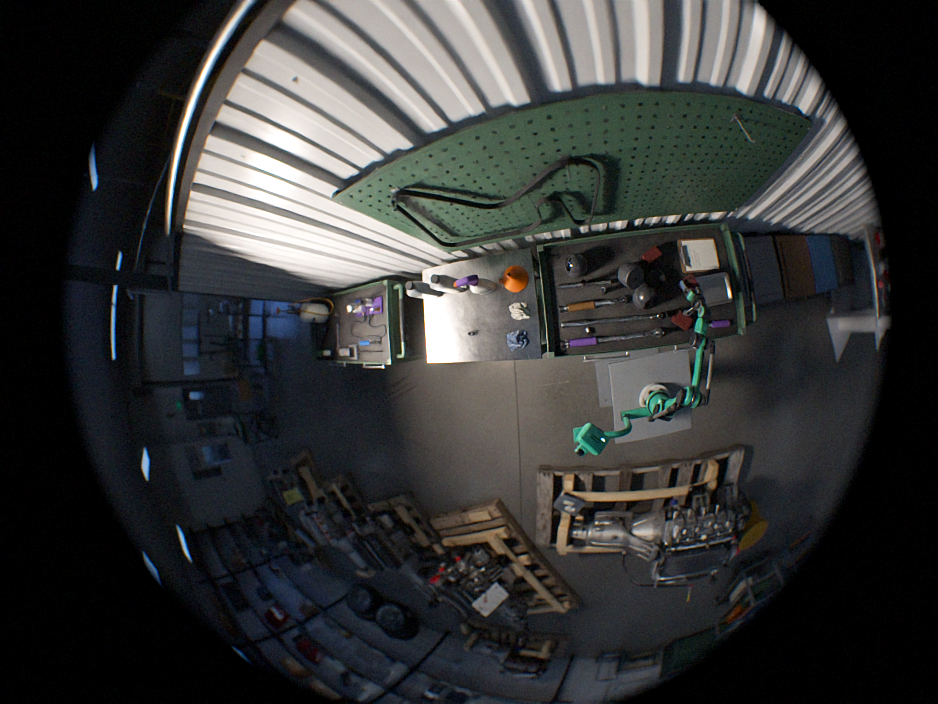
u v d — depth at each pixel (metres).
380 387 2.658
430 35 0.223
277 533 3.652
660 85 0.273
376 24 0.185
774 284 0.745
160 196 2.877
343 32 0.179
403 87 0.325
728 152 0.346
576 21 0.188
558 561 1.673
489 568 1.505
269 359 4.138
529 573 1.558
